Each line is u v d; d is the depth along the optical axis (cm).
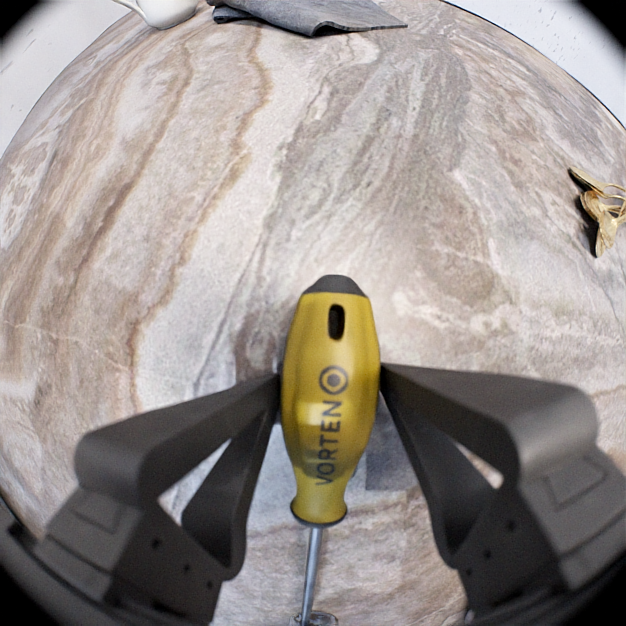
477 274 11.1
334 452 7.5
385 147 12.0
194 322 11.6
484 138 11.8
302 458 7.8
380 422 10.8
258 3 11.3
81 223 12.7
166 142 12.8
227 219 12.0
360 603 9.5
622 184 11.0
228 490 5.7
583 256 10.8
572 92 12.2
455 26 13.3
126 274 12.1
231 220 12.0
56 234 12.8
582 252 10.8
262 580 10.0
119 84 14.2
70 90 15.3
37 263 12.8
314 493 7.9
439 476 5.2
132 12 17.6
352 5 12.7
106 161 13.1
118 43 15.8
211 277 11.8
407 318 11.1
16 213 13.7
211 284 11.7
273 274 11.6
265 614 9.6
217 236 11.9
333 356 7.7
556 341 10.5
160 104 13.3
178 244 12.0
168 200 12.3
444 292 11.2
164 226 12.2
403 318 11.2
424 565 9.6
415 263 11.4
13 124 14.8
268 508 10.6
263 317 11.5
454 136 11.9
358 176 11.9
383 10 13.1
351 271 11.5
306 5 12.4
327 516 7.8
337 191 11.8
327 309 8.1
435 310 11.1
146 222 12.3
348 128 12.2
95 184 12.9
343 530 10.3
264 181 12.1
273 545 10.3
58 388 11.7
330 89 12.6
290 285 11.5
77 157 13.5
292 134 12.3
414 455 6.2
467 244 11.3
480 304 11.0
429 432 6.5
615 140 11.4
